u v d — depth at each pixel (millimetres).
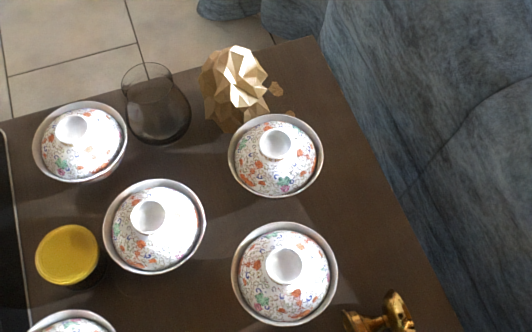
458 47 637
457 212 715
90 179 602
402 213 643
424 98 718
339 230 634
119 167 677
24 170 677
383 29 780
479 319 735
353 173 670
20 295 597
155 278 609
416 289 600
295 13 1067
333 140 692
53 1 1420
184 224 559
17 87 1288
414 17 688
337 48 973
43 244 563
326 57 1024
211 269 613
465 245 724
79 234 568
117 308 593
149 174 672
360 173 669
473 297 737
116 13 1398
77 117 610
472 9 645
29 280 609
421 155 775
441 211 765
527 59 607
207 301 596
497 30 628
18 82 1296
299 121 632
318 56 758
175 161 680
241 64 620
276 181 585
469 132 641
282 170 585
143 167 677
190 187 663
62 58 1329
